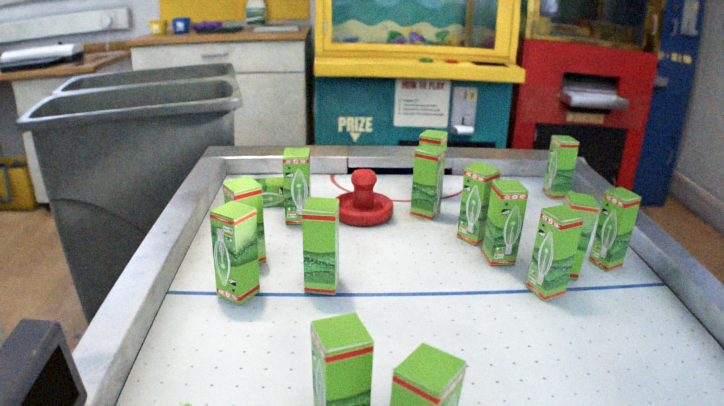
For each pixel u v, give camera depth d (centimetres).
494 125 200.3
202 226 73.7
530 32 195.7
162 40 207.5
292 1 245.4
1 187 242.8
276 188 79.0
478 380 45.9
